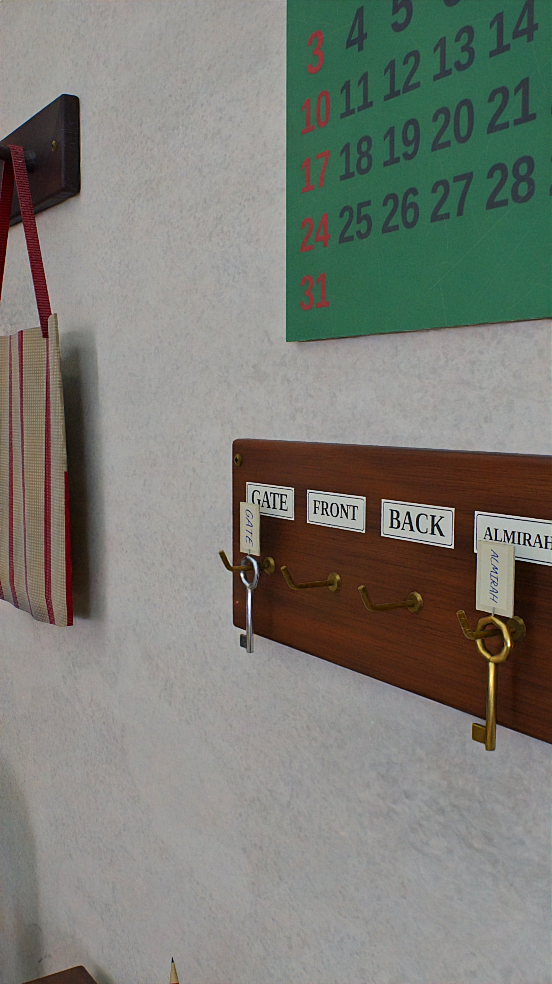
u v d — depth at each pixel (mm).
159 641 796
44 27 953
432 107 483
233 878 710
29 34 990
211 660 722
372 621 531
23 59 1008
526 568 435
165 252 753
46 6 946
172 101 732
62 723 1001
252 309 650
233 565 656
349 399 565
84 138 879
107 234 845
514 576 422
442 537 480
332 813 599
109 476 866
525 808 463
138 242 793
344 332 553
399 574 510
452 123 472
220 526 700
